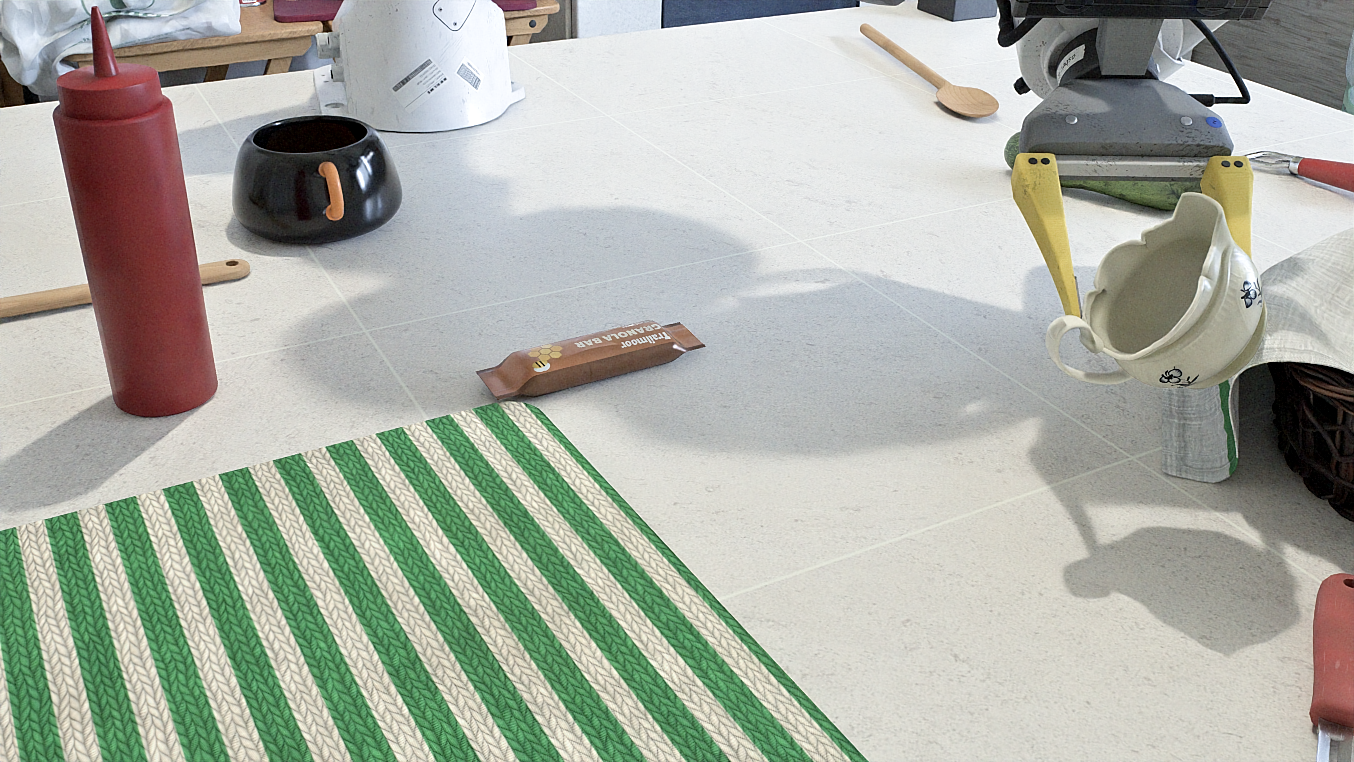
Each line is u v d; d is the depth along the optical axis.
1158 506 0.613
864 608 0.541
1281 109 1.194
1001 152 1.062
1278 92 1.244
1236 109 1.189
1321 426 0.596
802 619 0.534
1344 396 0.559
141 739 0.460
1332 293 0.658
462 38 1.061
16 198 0.926
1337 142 1.112
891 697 0.495
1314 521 0.604
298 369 0.711
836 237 0.894
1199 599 0.551
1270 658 0.518
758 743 0.466
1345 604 0.524
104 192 0.598
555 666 0.500
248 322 0.760
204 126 1.076
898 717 0.485
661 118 1.119
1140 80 0.654
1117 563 0.572
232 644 0.506
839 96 1.190
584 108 1.139
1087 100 0.645
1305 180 1.023
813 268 0.847
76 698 0.477
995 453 0.651
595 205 0.936
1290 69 2.853
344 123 0.903
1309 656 0.519
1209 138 0.625
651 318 0.777
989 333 0.770
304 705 0.477
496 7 1.107
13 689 0.480
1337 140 1.117
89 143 0.586
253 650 0.503
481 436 0.647
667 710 0.480
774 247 0.876
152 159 0.602
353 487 0.604
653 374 0.716
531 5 1.914
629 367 0.708
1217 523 0.601
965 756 0.468
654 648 0.510
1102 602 0.548
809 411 0.684
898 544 0.582
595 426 0.665
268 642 0.507
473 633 0.515
